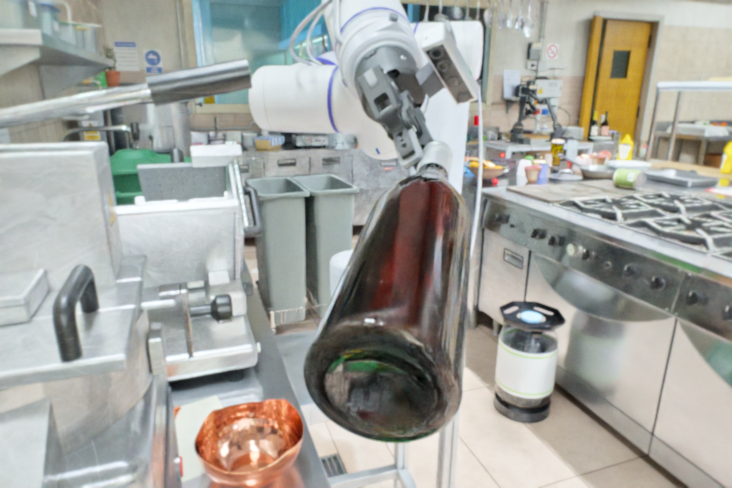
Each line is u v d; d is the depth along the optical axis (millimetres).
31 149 470
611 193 2585
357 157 4584
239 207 888
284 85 742
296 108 743
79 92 2846
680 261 1650
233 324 1000
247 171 4295
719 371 1561
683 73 6447
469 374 2571
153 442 397
